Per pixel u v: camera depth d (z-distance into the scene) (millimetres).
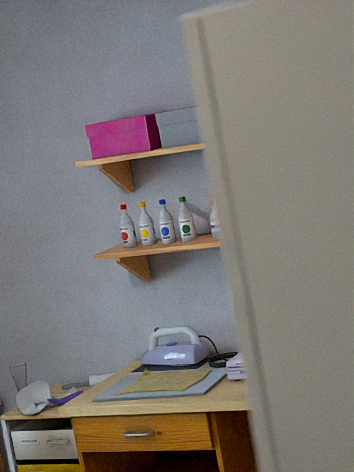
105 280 4814
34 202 4893
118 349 4850
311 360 1099
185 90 4499
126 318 4805
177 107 4527
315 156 1060
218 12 1074
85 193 4778
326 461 1112
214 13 1076
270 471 1141
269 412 1128
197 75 1096
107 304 4832
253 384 1132
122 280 4779
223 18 1073
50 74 4744
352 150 1044
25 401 4602
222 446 4067
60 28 4685
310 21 1038
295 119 1061
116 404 4171
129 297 4780
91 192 4765
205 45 1086
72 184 4797
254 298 1113
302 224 1077
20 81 4812
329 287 1078
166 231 4468
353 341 1077
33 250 4941
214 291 4606
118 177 4569
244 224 1103
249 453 4255
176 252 4647
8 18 4781
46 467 4558
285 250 1090
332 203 1061
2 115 4881
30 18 4736
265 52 1062
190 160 4545
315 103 1050
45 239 4904
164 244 4475
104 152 4451
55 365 5002
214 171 1107
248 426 4271
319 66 1042
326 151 1054
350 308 1072
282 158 1074
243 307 1121
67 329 4941
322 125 1051
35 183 4874
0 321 5085
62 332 4955
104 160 4430
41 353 5022
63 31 4681
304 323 1095
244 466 4207
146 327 4772
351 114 1038
